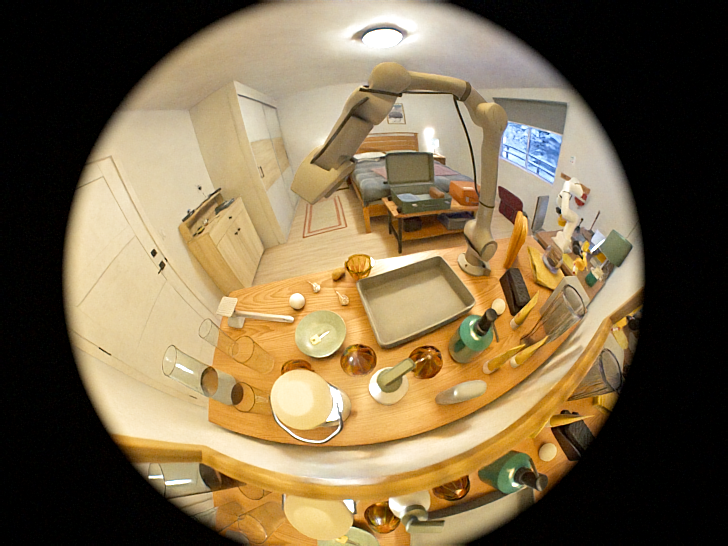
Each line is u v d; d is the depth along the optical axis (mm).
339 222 2501
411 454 149
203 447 68
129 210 414
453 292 442
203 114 799
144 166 441
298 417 171
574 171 566
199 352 1094
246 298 552
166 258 873
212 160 1299
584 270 420
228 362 389
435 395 283
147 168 481
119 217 335
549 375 138
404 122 2652
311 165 298
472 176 3056
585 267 428
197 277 1301
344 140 253
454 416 237
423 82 146
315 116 2443
